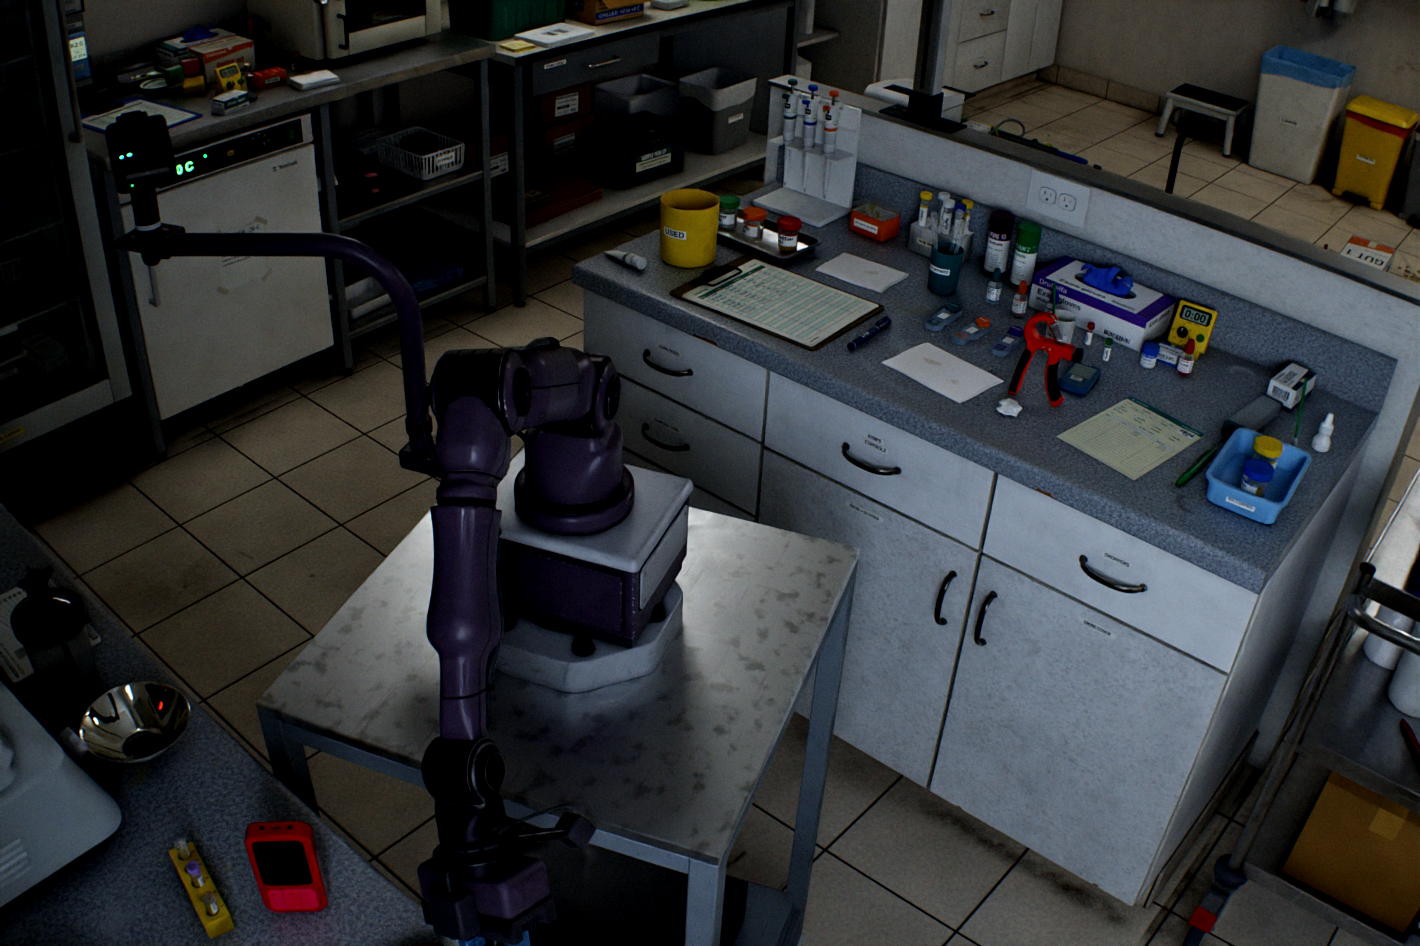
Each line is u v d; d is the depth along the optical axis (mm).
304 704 1373
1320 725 1982
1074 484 1877
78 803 1158
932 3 2400
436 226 4664
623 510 1381
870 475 2168
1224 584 1793
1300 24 5695
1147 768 2025
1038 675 2102
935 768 2361
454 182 3807
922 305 2336
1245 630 1800
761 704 1415
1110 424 2015
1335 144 5836
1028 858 2406
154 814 1272
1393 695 2021
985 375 2123
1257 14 5818
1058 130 6041
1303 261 2112
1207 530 1793
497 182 4445
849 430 2157
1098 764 2092
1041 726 2143
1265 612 1876
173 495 3249
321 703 1376
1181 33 6125
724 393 2318
